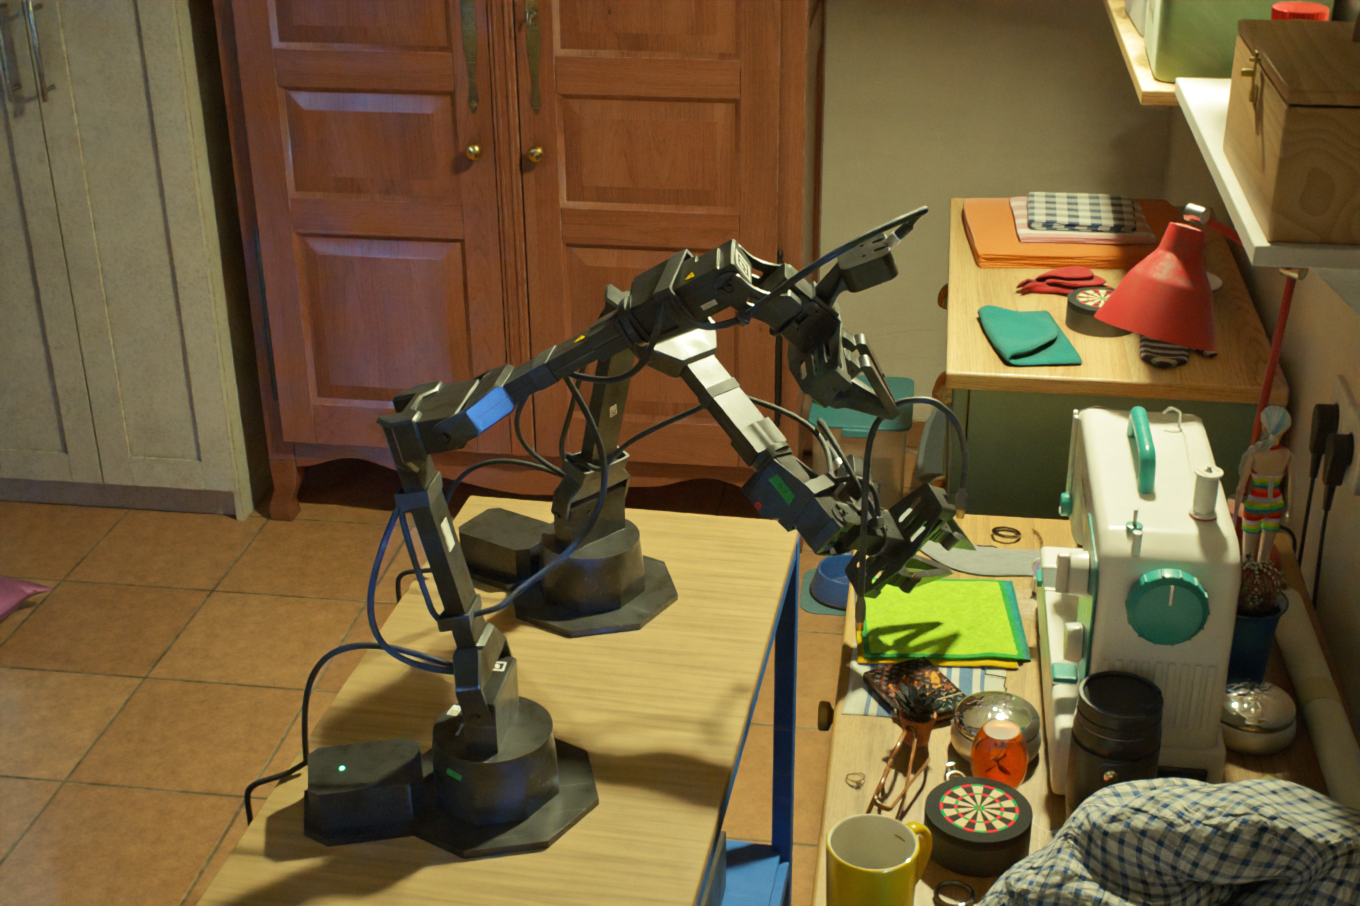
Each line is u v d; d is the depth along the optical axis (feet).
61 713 10.423
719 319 11.421
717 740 6.228
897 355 13.424
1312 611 6.624
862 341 5.206
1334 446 6.506
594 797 5.881
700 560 7.431
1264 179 5.075
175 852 9.229
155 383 12.229
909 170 12.792
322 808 5.686
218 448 12.351
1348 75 4.952
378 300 11.708
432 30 10.872
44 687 10.681
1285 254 4.957
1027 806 5.320
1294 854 4.230
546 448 11.998
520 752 5.710
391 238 11.513
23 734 10.227
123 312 12.025
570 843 5.705
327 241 11.600
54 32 11.198
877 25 12.379
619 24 10.681
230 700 10.537
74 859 9.182
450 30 10.845
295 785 6.002
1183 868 4.357
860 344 5.198
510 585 7.188
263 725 10.294
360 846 5.699
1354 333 6.695
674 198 11.122
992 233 9.157
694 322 4.933
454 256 11.511
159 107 11.315
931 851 5.295
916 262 13.084
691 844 5.696
